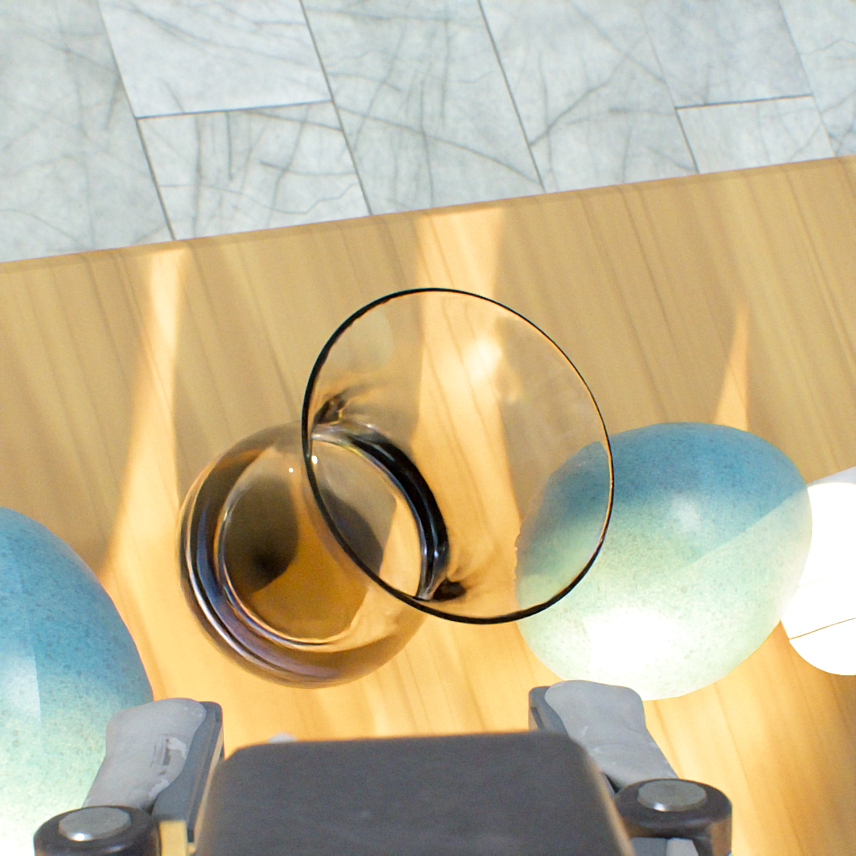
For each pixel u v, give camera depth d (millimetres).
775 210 457
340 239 390
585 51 1523
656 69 1558
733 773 403
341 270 388
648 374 422
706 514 345
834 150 1639
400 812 87
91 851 157
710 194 448
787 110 1624
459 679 375
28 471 342
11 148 1240
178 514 354
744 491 352
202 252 373
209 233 1298
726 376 434
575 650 350
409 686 369
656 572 341
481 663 379
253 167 1331
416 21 1443
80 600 287
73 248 1242
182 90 1319
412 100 1420
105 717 277
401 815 87
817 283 457
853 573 381
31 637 275
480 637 380
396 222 399
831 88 1660
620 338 421
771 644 418
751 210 453
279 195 1335
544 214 420
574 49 1518
